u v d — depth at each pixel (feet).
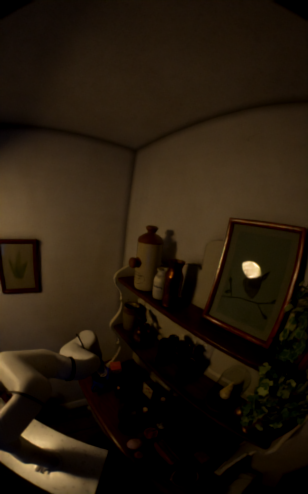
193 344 1.788
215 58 0.589
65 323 2.798
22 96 0.880
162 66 0.811
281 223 1.134
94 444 1.830
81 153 2.392
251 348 0.967
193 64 0.729
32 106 1.158
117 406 1.713
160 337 2.264
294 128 0.829
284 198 1.087
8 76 0.443
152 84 1.098
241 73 0.672
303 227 0.876
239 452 0.569
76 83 0.974
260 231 1.205
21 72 0.492
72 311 2.873
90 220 2.816
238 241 1.362
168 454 0.795
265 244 1.156
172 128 2.033
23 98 0.925
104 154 2.665
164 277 1.780
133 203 3.097
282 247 1.033
